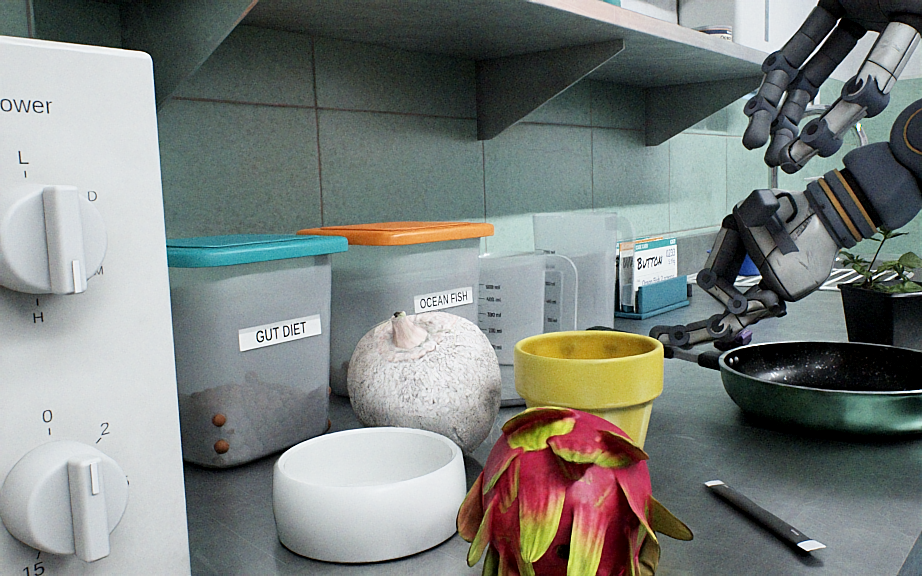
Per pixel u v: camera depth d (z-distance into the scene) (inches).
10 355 11.65
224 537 19.46
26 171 11.71
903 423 24.25
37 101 11.77
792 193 25.08
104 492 11.53
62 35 27.04
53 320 12.10
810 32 21.10
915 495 20.66
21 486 11.36
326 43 35.91
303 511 17.96
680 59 45.74
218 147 31.88
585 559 13.90
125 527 13.14
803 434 25.78
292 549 18.45
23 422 11.83
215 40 25.15
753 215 23.20
